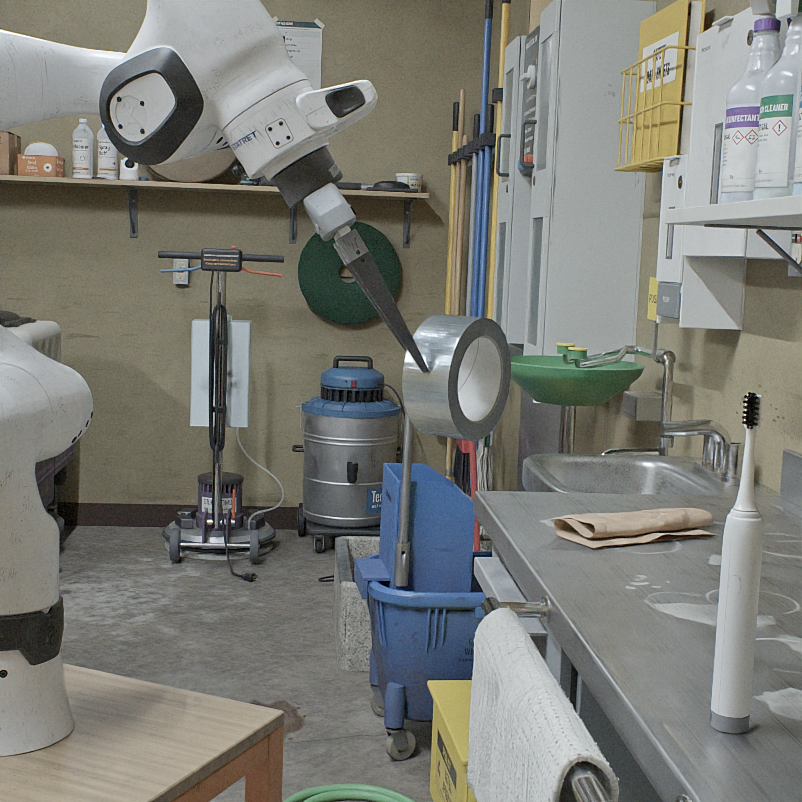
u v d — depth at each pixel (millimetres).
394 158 5029
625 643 1032
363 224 4981
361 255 1003
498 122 3824
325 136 1035
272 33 1003
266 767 1324
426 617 2790
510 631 1051
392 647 2829
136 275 5002
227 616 3933
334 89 1006
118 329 5023
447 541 2835
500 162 3246
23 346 1252
